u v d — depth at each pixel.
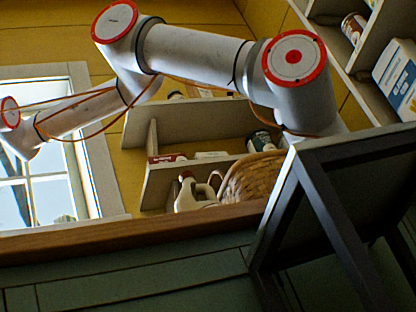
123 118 1.906
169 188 1.616
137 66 1.018
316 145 0.730
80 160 1.812
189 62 0.944
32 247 0.826
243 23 2.606
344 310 0.975
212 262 0.959
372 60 1.407
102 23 1.040
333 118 0.916
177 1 2.566
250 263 0.922
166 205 1.667
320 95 0.835
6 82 1.840
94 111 1.185
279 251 0.941
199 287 0.922
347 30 1.429
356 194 0.897
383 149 0.759
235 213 1.009
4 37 2.014
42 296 0.809
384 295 0.587
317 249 0.960
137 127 1.748
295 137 0.936
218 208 1.005
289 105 0.848
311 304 0.964
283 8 2.290
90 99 1.181
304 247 0.957
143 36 0.993
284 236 0.901
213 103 1.811
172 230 0.946
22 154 1.245
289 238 0.916
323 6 1.550
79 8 2.293
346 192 0.874
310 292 0.983
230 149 1.964
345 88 1.947
